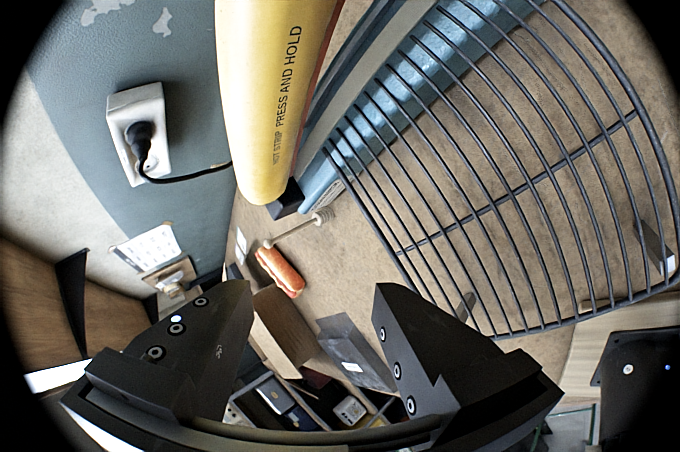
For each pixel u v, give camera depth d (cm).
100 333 30.9
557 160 11.8
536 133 12.4
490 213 17.7
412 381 6.3
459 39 9.5
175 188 41.3
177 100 24.1
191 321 6.8
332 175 21.8
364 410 146.6
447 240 15.2
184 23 14.6
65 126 11.4
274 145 13.2
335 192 27.0
